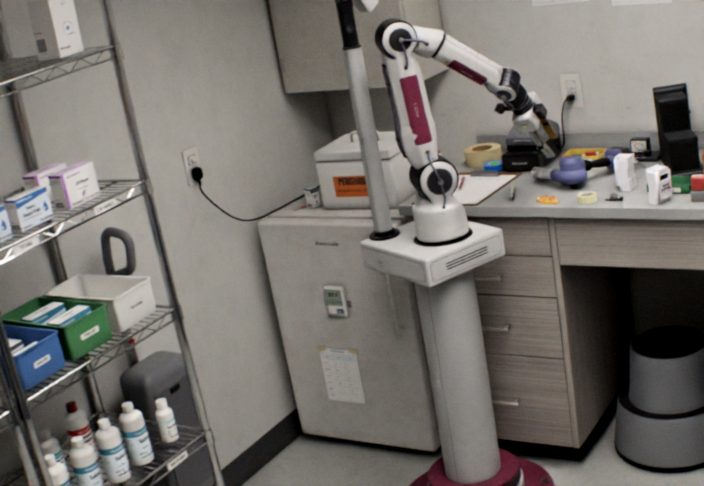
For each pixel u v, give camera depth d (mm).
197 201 3481
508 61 3635
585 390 3358
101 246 3050
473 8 3632
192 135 3452
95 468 2580
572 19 3461
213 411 3566
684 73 3327
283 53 3771
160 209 3336
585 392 3359
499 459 3226
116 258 3180
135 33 3218
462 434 3131
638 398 3336
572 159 3157
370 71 3613
